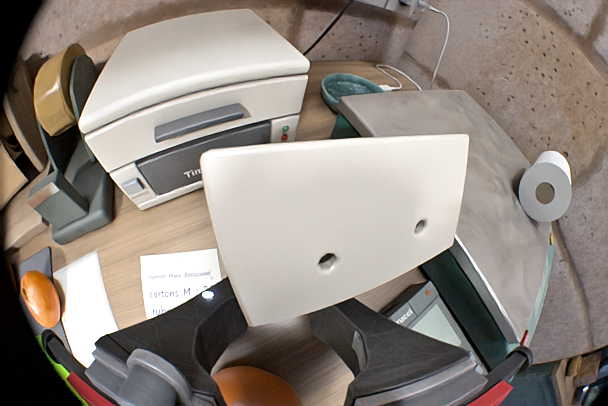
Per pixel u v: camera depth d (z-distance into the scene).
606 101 0.131
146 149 0.100
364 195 0.061
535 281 0.129
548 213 0.156
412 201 0.071
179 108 0.098
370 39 0.402
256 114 0.142
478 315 0.131
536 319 0.143
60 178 0.055
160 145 0.106
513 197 0.192
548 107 0.255
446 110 0.252
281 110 0.154
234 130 0.145
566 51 0.174
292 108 0.159
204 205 0.162
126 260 0.105
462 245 0.131
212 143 0.137
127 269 0.102
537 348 0.294
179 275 0.121
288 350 0.116
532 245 0.156
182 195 0.159
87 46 0.090
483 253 0.131
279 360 0.110
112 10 0.088
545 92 0.250
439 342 0.052
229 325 0.068
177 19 0.142
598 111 0.155
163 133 0.093
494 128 0.294
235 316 0.073
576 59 0.162
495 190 0.184
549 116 0.259
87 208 0.088
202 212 0.157
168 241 0.132
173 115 0.098
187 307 0.055
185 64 0.096
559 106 0.233
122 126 0.076
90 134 0.060
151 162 0.109
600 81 0.130
